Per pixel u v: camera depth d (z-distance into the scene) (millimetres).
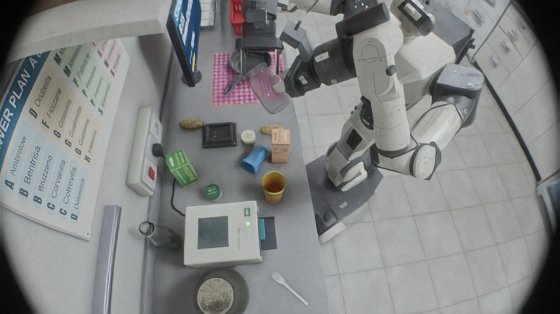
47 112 414
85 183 517
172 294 769
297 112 2270
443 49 650
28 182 360
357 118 1188
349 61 459
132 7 255
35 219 367
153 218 840
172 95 1148
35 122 383
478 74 580
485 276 1630
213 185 896
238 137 1049
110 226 570
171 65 1158
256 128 1072
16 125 338
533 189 1958
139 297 702
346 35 456
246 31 598
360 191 1748
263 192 939
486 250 1719
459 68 615
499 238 1760
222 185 948
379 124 502
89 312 473
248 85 1184
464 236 1771
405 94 715
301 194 939
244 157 1006
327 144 2119
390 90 432
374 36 393
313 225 886
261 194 935
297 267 820
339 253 1712
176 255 826
